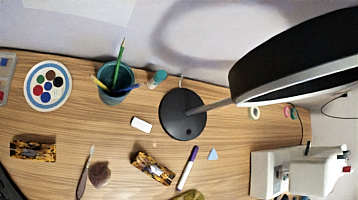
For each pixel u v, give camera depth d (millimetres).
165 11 248
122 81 385
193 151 441
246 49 349
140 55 397
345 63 61
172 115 426
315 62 72
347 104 676
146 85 429
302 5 194
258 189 482
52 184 274
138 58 412
